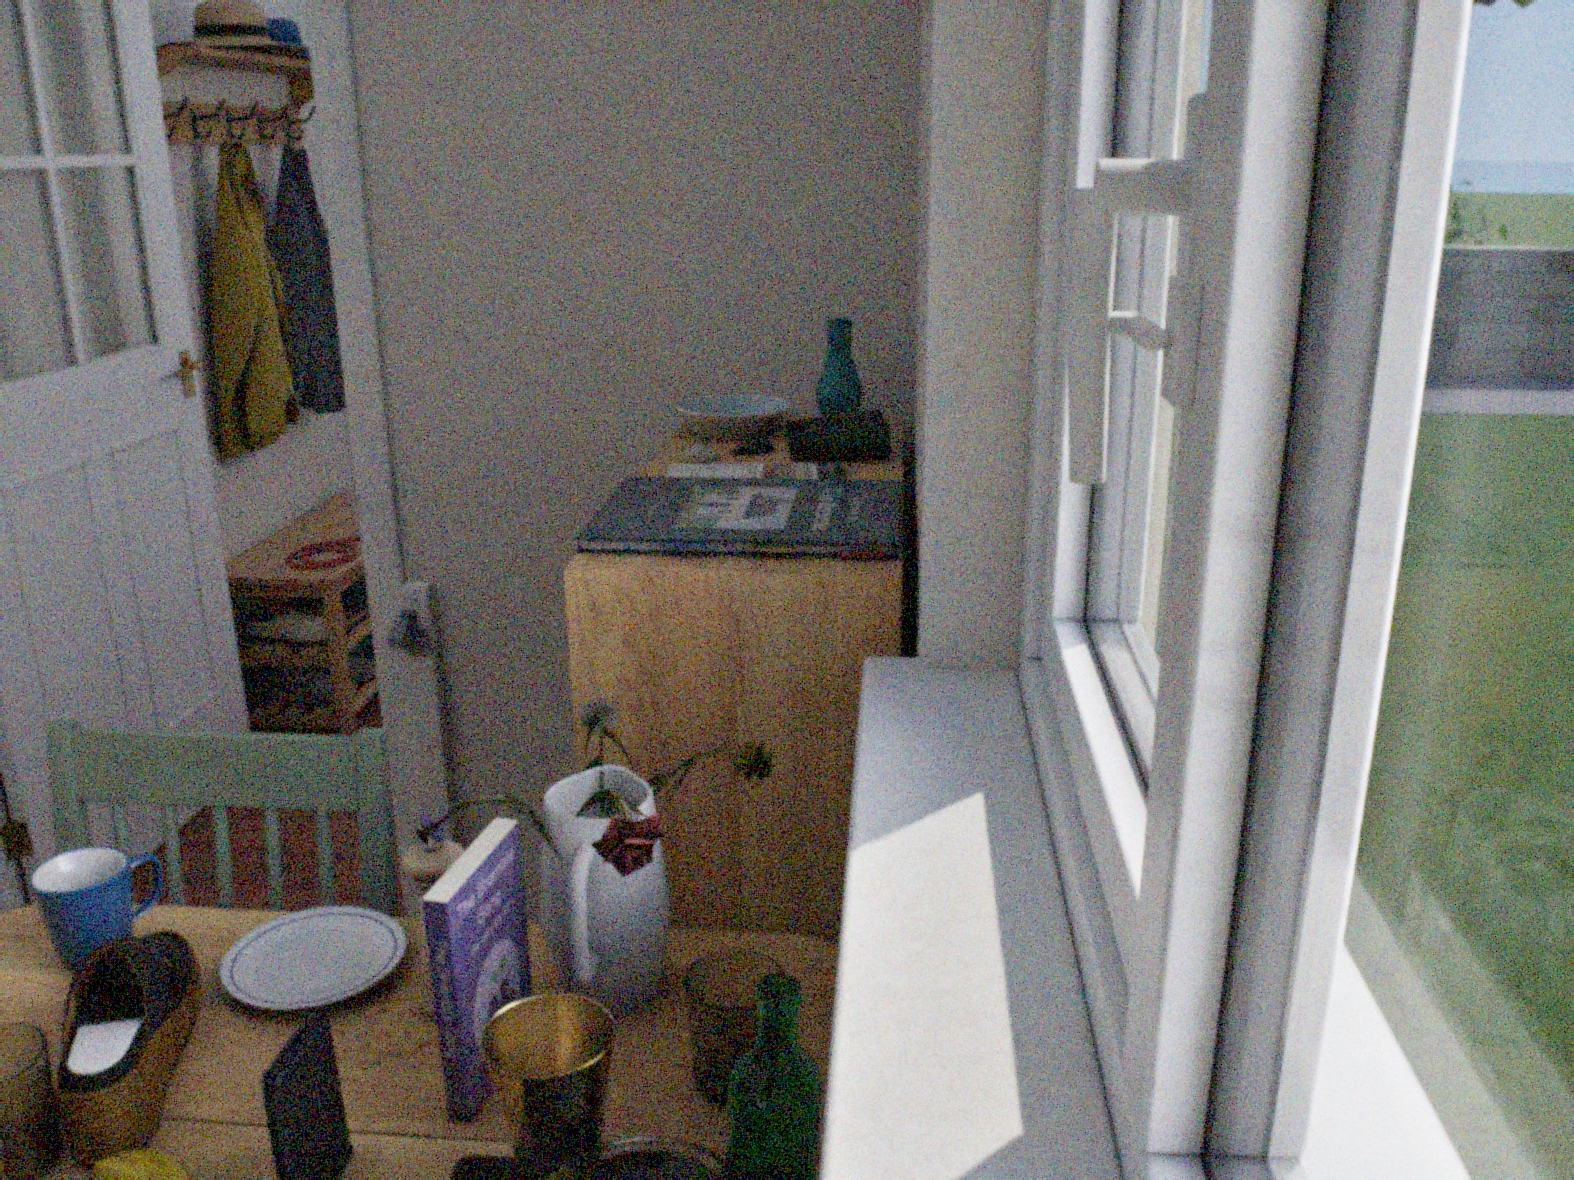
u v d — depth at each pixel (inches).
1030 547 41.70
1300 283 16.95
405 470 81.94
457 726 87.31
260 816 120.80
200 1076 41.91
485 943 40.09
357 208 76.45
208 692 122.16
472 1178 37.59
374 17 73.54
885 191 74.37
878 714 41.77
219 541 123.32
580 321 78.11
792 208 75.08
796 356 77.75
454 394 80.15
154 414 112.25
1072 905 30.30
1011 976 28.39
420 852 43.35
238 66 131.07
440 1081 41.76
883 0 71.18
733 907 53.19
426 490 82.25
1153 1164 21.31
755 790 51.43
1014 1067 25.53
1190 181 19.36
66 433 100.73
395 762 87.89
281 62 130.54
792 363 77.90
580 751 51.51
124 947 41.65
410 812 89.02
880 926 30.30
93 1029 40.07
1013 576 44.16
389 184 76.44
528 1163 34.85
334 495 164.53
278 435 139.67
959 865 32.87
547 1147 34.34
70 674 102.11
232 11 118.77
